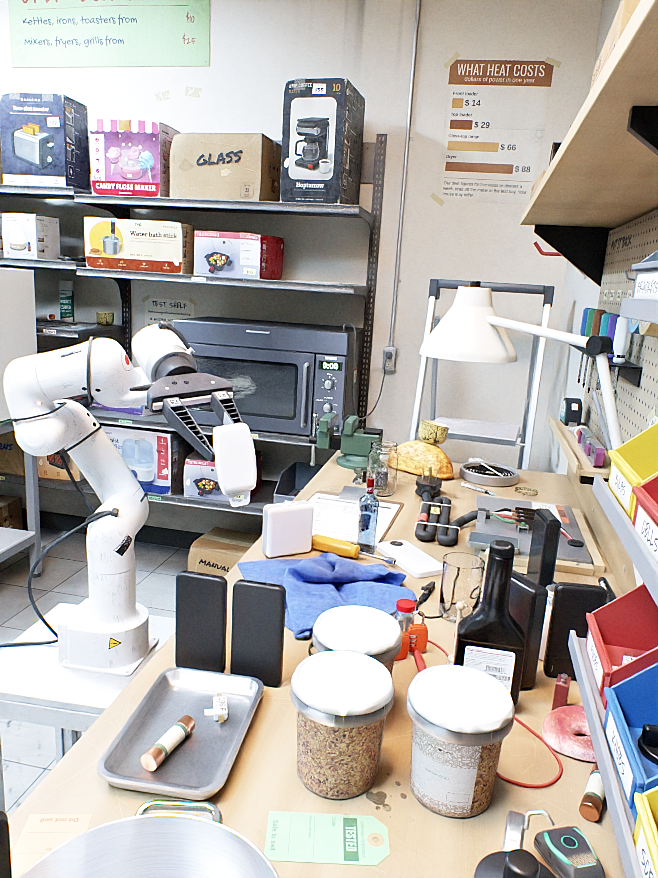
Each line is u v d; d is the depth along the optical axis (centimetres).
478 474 189.3
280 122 301.9
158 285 330.4
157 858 53.0
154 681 85.8
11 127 285.3
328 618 85.5
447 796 68.8
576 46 272.1
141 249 284.7
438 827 68.3
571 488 191.8
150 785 68.7
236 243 276.3
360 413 323.7
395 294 306.4
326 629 82.8
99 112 317.7
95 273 288.7
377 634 82.4
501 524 152.2
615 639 75.8
